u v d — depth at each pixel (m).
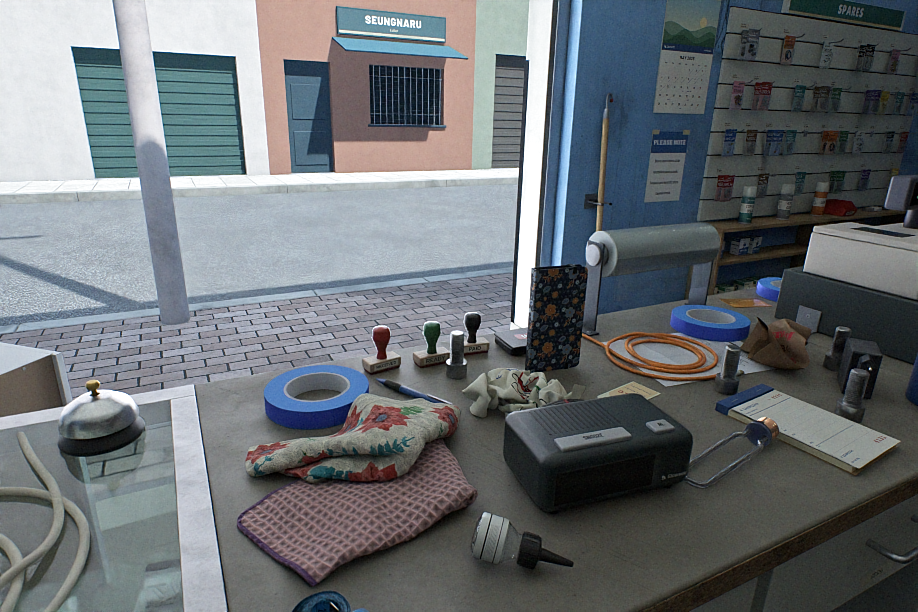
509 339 0.906
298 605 0.407
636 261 0.958
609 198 2.369
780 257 3.031
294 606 0.430
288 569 0.464
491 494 0.562
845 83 2.819
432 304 3.992
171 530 1.801
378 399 0.635
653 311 1.105
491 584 0.454
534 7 2.290
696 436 0.673
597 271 0.960
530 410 0.590
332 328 3.511
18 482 1.324
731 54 2.416
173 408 0.708
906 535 0.698
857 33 2.748
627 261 0.948
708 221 2.689
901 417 0.727
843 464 0.612
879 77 2.929
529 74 2.378
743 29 2.405
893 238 0.905
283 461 0.567
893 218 3.309
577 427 0.560
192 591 0.441
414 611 0.428
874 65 2.881
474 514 0.533
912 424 0.711
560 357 0.834
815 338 0.986
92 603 1.530
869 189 3.199
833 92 2.761
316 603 0.410
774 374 0.842
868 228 0.987
